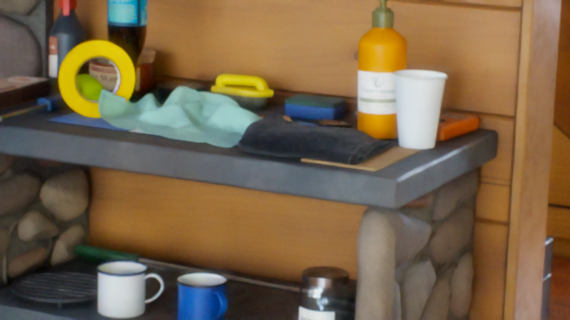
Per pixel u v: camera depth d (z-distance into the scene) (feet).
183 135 9.136
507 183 9.686
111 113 9.549
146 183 10.765
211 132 9.243
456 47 9.679
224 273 10.531
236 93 9.991
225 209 10.542
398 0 9.794
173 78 10.558
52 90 10.437
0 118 9.304
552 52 9.824
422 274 8.982
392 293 8.640
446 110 9.788
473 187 9.535
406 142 9.057
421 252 9.039
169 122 9.412
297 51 10.129
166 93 10.115
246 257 10.537
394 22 9.820
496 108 9.638
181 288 9.383
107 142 9.033
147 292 10.078
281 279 10.455
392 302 8.654
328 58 10.047
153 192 10.754
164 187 10.711
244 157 8.700
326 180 8.493
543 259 10.171
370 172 8.441
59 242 10.684
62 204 10.581
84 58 9.482
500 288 9.822
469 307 9.909
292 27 10.116
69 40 10.465
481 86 9.654
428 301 9.204
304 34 10.089
